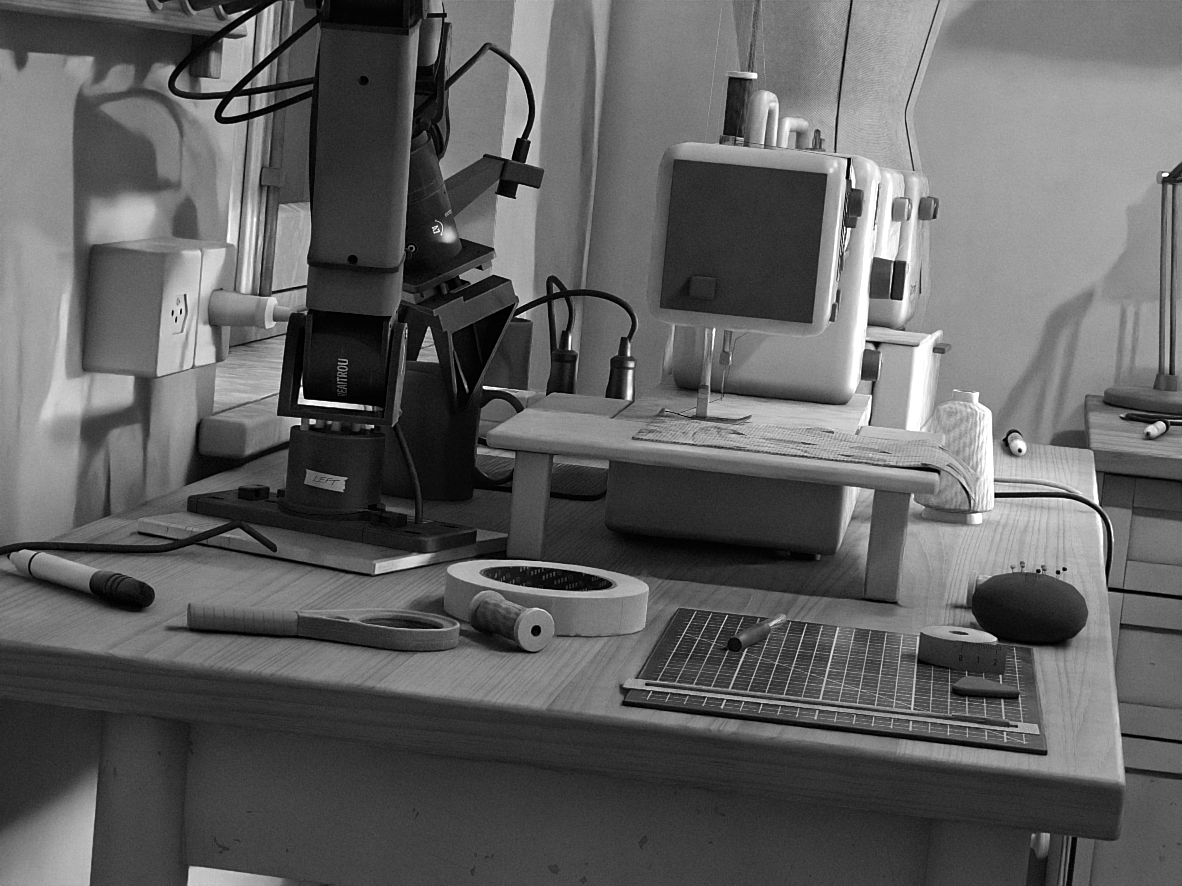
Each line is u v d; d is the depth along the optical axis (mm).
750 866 1522
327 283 1907
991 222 3940
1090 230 3920
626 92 4002
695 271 2030
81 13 1773
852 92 3519
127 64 1975
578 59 3774
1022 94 3917
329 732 1499
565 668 1589
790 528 2048
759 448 1942
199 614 1589
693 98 3988
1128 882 3330
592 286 4037
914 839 1506
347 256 1904
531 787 1537
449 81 2109
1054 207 3925
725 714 1499
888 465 1917
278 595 1729
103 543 1855
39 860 1978
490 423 2605
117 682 1515
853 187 2256
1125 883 3331
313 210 1905
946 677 1651
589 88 3886
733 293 2028
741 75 2271
